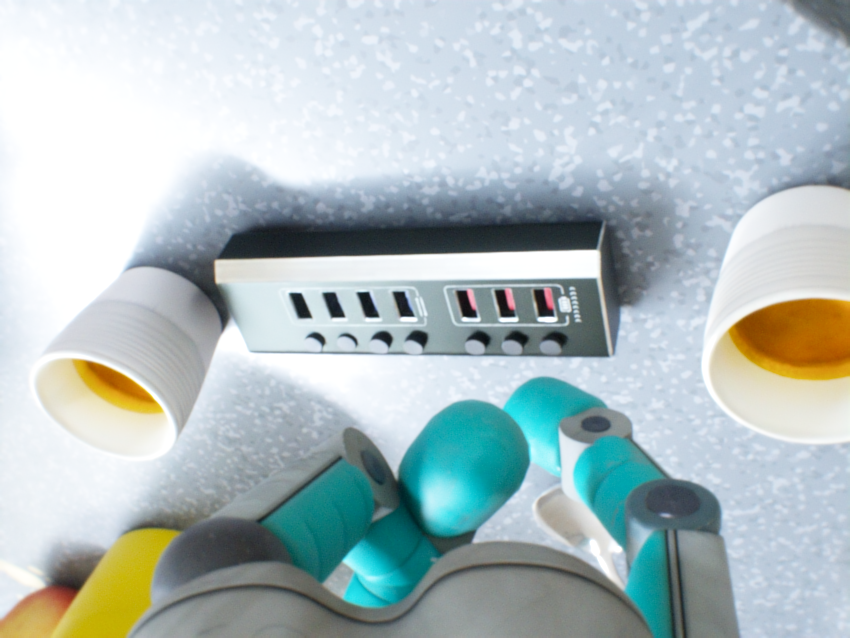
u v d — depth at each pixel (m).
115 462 0.550
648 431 0.425
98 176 0.406
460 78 0.333
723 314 0.298
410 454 0.228
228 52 0.350
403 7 0.321
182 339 0.411
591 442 0.264
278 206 0.392
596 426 0.270
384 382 0.447
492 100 0.336
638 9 0.302
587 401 0.280
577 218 0.359
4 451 0.572
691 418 0.413
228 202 0.398
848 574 0.454
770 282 0.289
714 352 0.306
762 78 0.306
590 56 0.316
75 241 0.436
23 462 0.575
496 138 0.345
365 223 0.387
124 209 0.415
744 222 0.332
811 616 0.483
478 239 0.360
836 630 0.485
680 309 0.376
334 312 0.388
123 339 0.394
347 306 0.380
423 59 0.332
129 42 0.358
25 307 0.477
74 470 0.566
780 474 0.422
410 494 0.227
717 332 0.298
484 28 0.319
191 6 0.341
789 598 0.478
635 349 0.395
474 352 0.375
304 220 0.394
